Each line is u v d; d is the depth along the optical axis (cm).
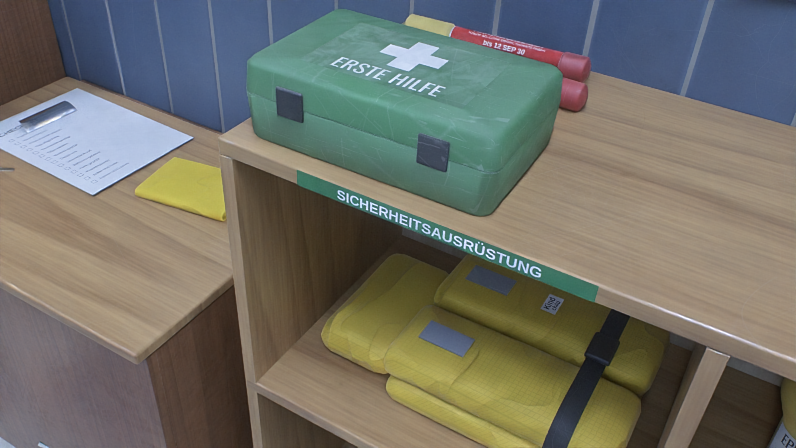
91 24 136.9
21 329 106.0
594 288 60.0
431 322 93.5
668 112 83.6
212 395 106.5
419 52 72.8
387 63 70.4
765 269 62.2
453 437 90.6
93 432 112.3
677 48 85.0
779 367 55.0
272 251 88.2
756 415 95.6
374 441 89.6
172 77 132.9
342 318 98.7
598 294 60.1
